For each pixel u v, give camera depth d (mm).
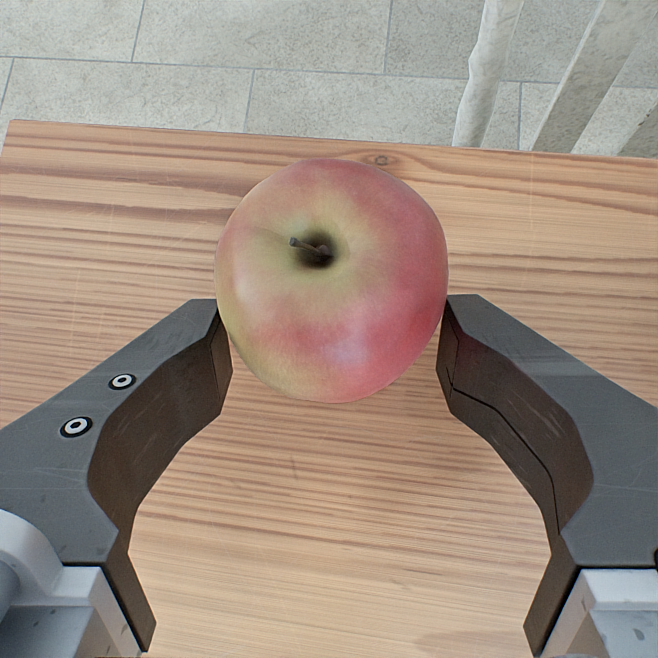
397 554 137
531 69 1000
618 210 151
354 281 94
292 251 102
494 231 153
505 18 282
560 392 87
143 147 169
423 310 101
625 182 153
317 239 103
